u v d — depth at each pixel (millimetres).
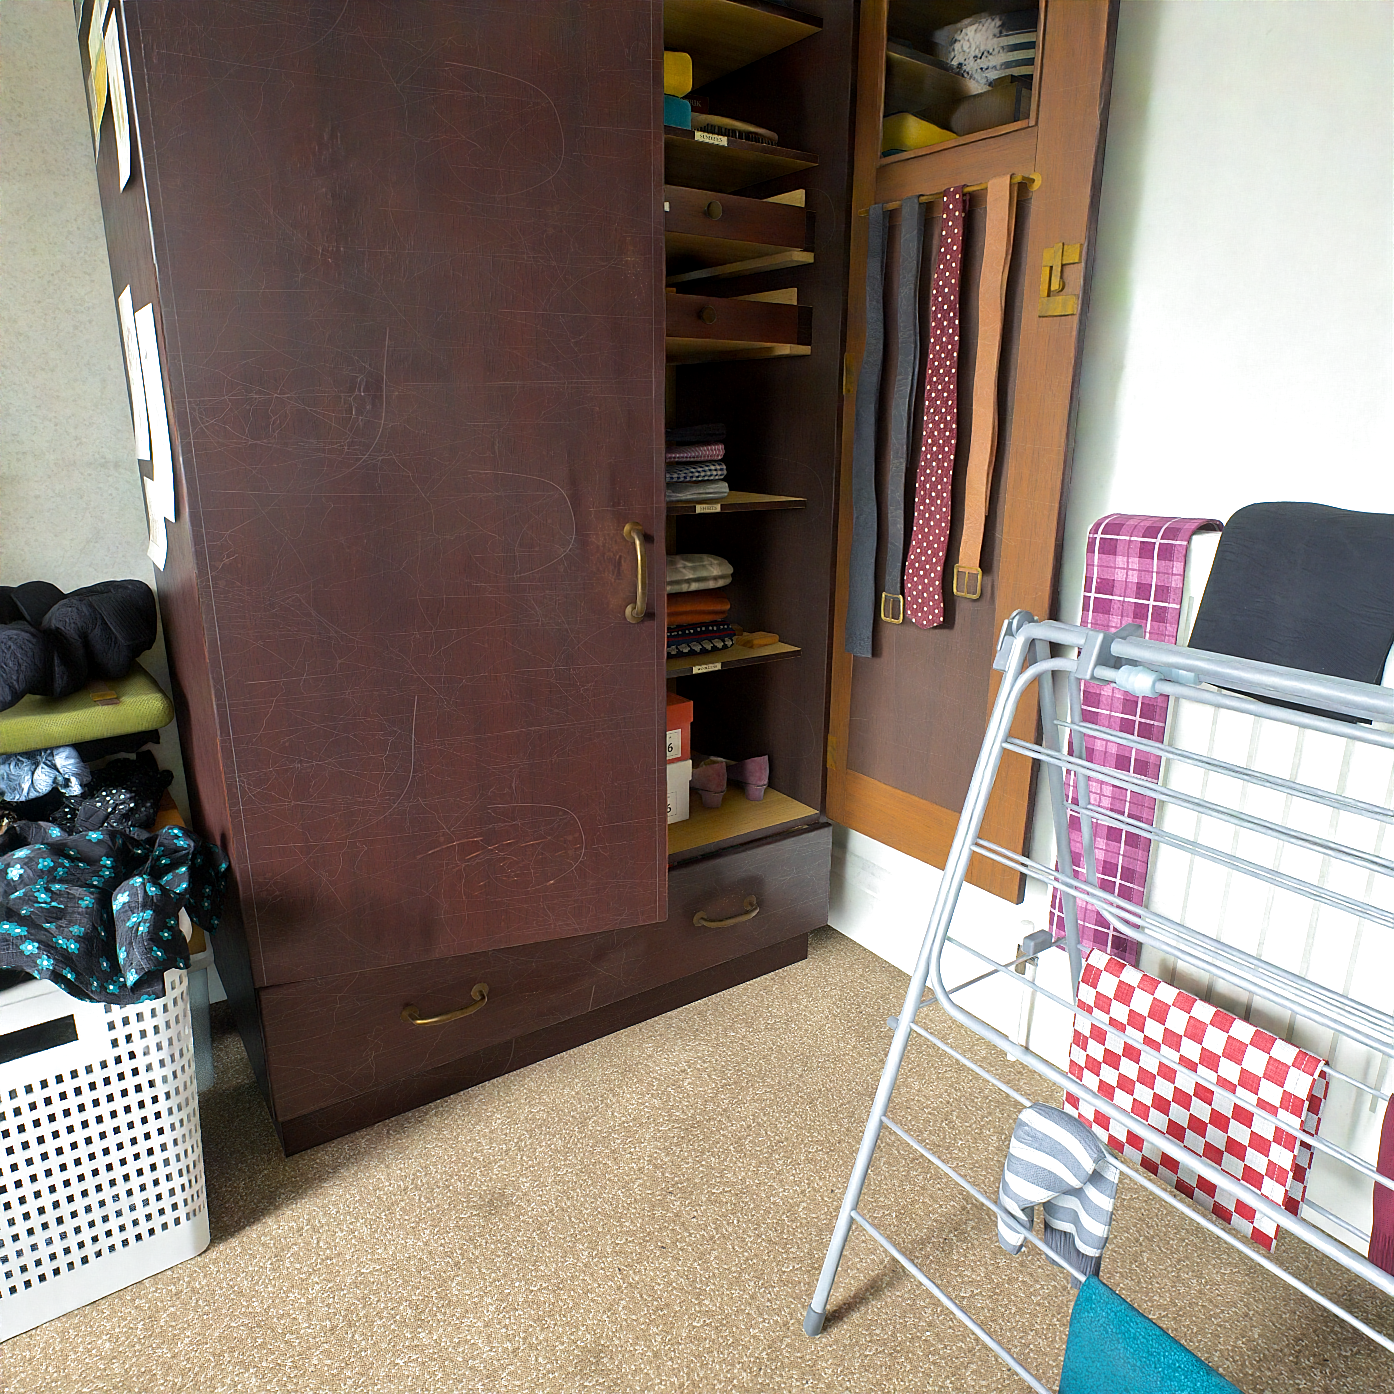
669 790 1678
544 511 1185
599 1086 1500
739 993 1747
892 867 1834
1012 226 1241
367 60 1001
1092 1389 847
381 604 1151
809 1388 1030
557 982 1487
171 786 1603
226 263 1008
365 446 1099
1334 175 1064
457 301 1091
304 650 1136
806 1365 1055
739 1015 1682
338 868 1218
